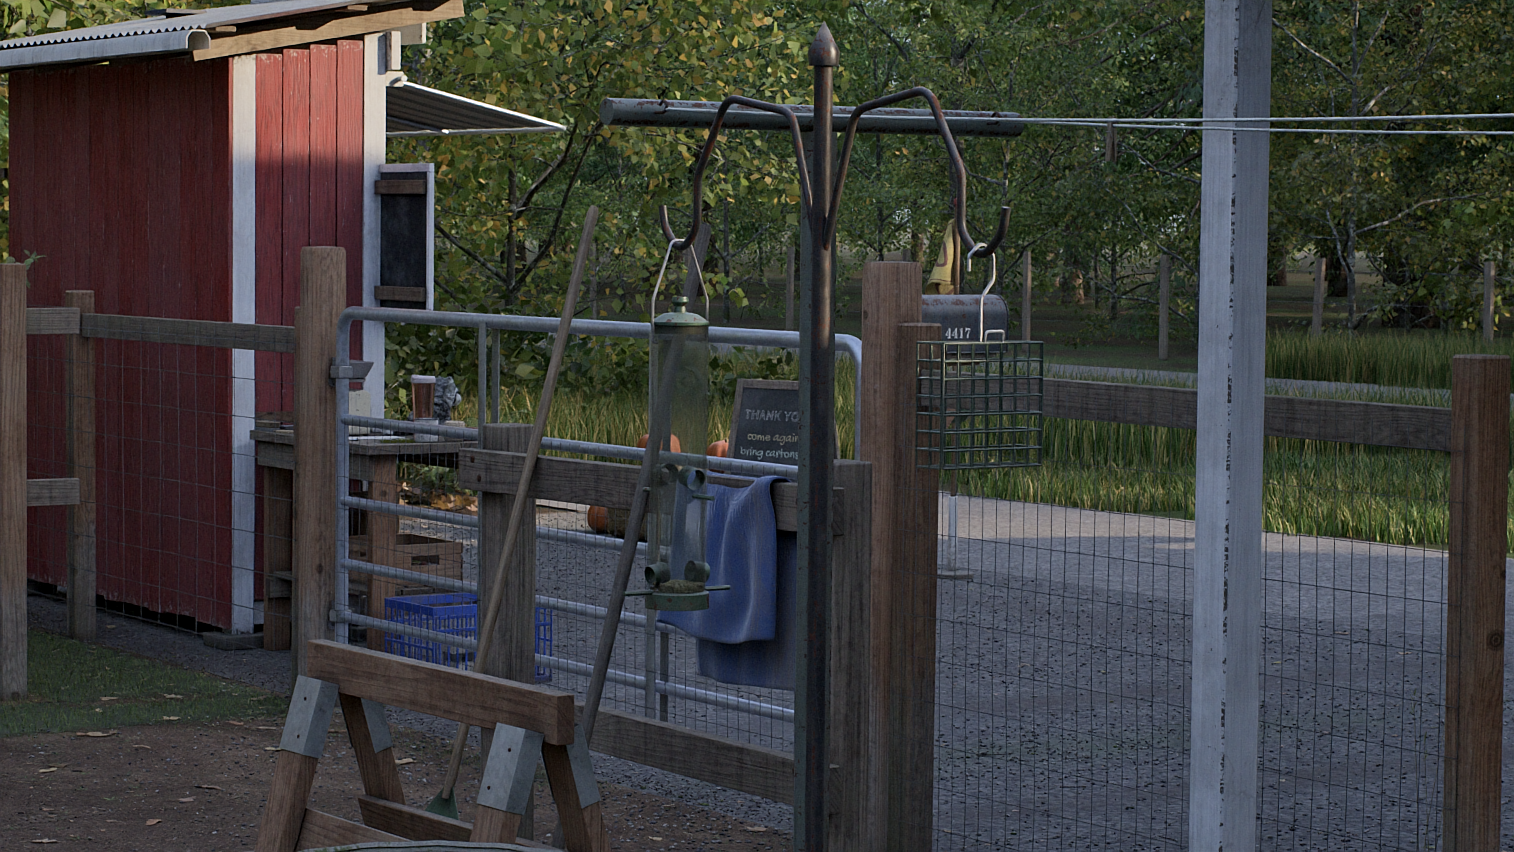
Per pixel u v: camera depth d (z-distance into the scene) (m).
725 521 6.446
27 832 8.456
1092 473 19.803
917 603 8.083
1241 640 6.048
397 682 6.246
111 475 12.924
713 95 22.010
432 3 12.380
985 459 3.431
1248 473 6.035
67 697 10.818
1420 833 8.662
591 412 20.323
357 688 6.369
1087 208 44.394
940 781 9.389
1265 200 6.022
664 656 9.095
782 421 15.317
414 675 6.195
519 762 5.810
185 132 12.290
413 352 22.152
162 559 12.551
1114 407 7.456
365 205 12.316
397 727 10.264
